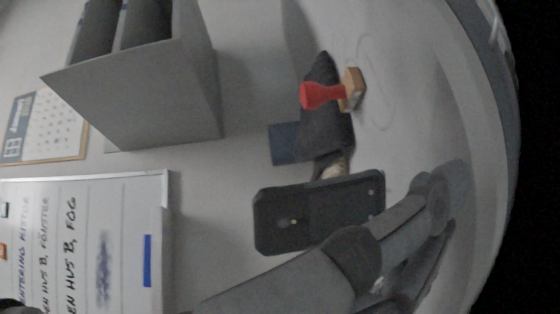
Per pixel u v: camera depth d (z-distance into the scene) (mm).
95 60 399
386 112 187
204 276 526
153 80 449
